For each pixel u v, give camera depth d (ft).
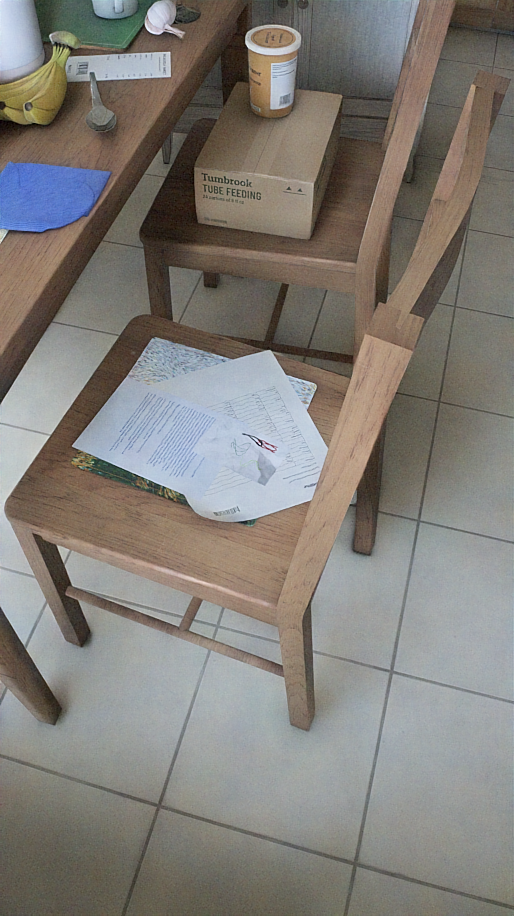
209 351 3.856
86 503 3.318
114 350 3.859
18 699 3.886
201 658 4.445
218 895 3.711
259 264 4.443
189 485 3.359
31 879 3.744
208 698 4.305
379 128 6.794
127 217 6.893
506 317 6.140
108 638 4.515
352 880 3.752
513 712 4.255
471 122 2.197
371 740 4.167
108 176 3.106
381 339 1.663
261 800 3.981
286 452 3.467
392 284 6.364
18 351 2.636
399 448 5.353
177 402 3.640
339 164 4.838
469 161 2.076
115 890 3.720
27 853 3.816
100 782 4.029
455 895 3.707
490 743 4.154
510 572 4.779
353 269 4.289
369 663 4.429
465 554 4.856
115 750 4.130
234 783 4.032
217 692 4.326
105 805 3.960
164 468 3.414
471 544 4.899
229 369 3.768
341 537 4.929
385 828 3.897
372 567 4.801
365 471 4.150
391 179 3.767
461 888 3.726
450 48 8.882
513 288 6.348
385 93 6.557
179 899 3.699
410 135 3.552
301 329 6.044
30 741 4.154
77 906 3.674
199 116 6.925
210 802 3.974
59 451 3.483
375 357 1.712
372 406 1.847
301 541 2.511
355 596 4.683
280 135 4.347
